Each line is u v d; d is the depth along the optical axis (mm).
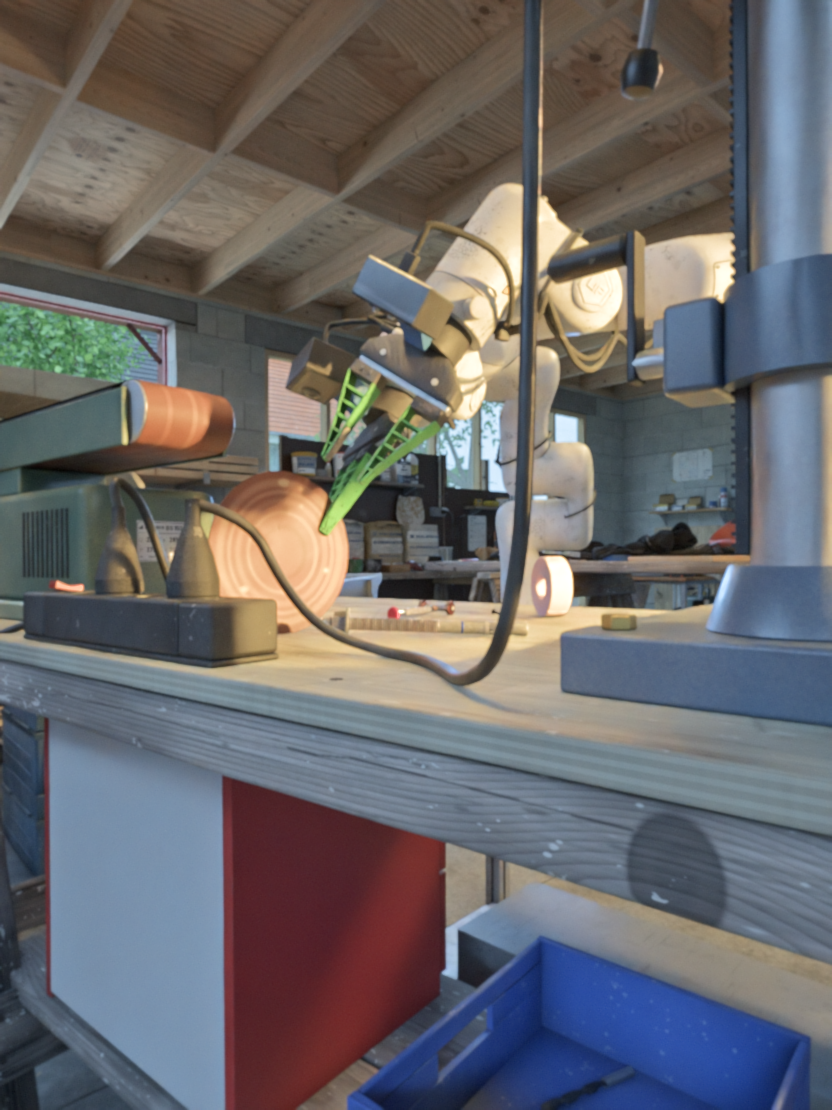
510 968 824
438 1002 950
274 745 400
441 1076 725
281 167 3240
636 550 2727
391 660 483
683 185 3388
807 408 327
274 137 3217
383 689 377
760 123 343
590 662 352
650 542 2731
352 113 3120
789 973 1137
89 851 892
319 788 377
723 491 6854
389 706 337
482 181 3551
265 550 522
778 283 323
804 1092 677
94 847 883
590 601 3410
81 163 3499
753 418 350
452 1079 736
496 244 614
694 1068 762
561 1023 863
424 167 3556
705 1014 754
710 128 3247
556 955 867
